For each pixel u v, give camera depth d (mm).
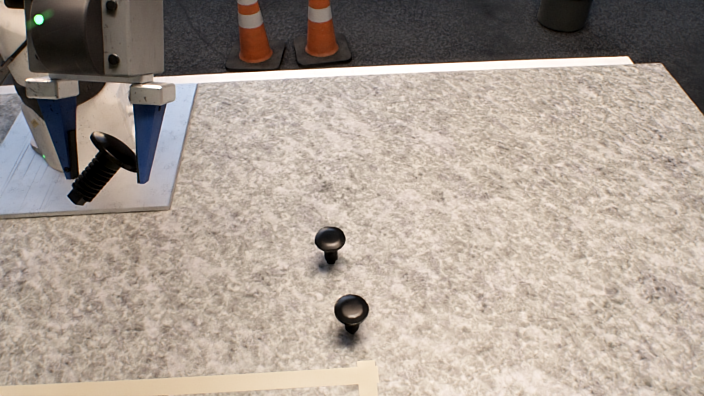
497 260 683
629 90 928
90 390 571
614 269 670
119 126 790
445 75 964
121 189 765
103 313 636
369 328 619
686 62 2618
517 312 630
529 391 565
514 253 690
